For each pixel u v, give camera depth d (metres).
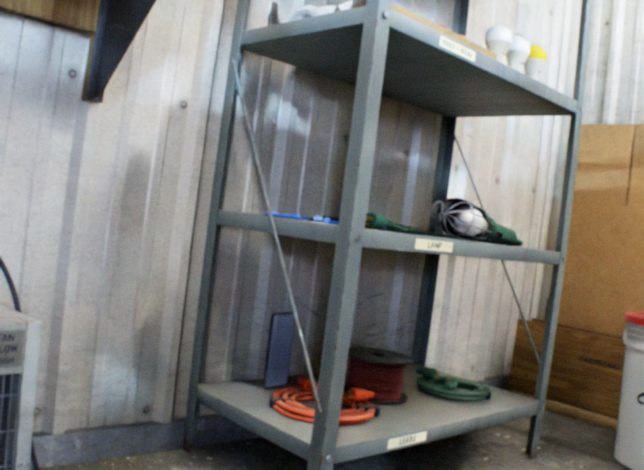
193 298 1.355
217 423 1.395
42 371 1.148
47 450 1.141
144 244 1.264
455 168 1.919
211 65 1.310
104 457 1.220
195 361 1.326
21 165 1.093
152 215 1.270
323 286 1.602
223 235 1.392
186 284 1.321
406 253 1.772
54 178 1.135
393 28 1.073
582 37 1.557
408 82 1.460
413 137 1.774
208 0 1.303
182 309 1.317
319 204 1.569
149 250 1.272
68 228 1.149
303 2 1.456
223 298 1.406
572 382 1.964
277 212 1.460
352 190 1.048
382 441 1.148
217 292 1.394
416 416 1.307
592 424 1.904
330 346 1.053
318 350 1.610
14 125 1.078
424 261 1.819
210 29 1.301
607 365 1.890
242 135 1.401
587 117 2.234
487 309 2.088
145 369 1.291
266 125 1.441
